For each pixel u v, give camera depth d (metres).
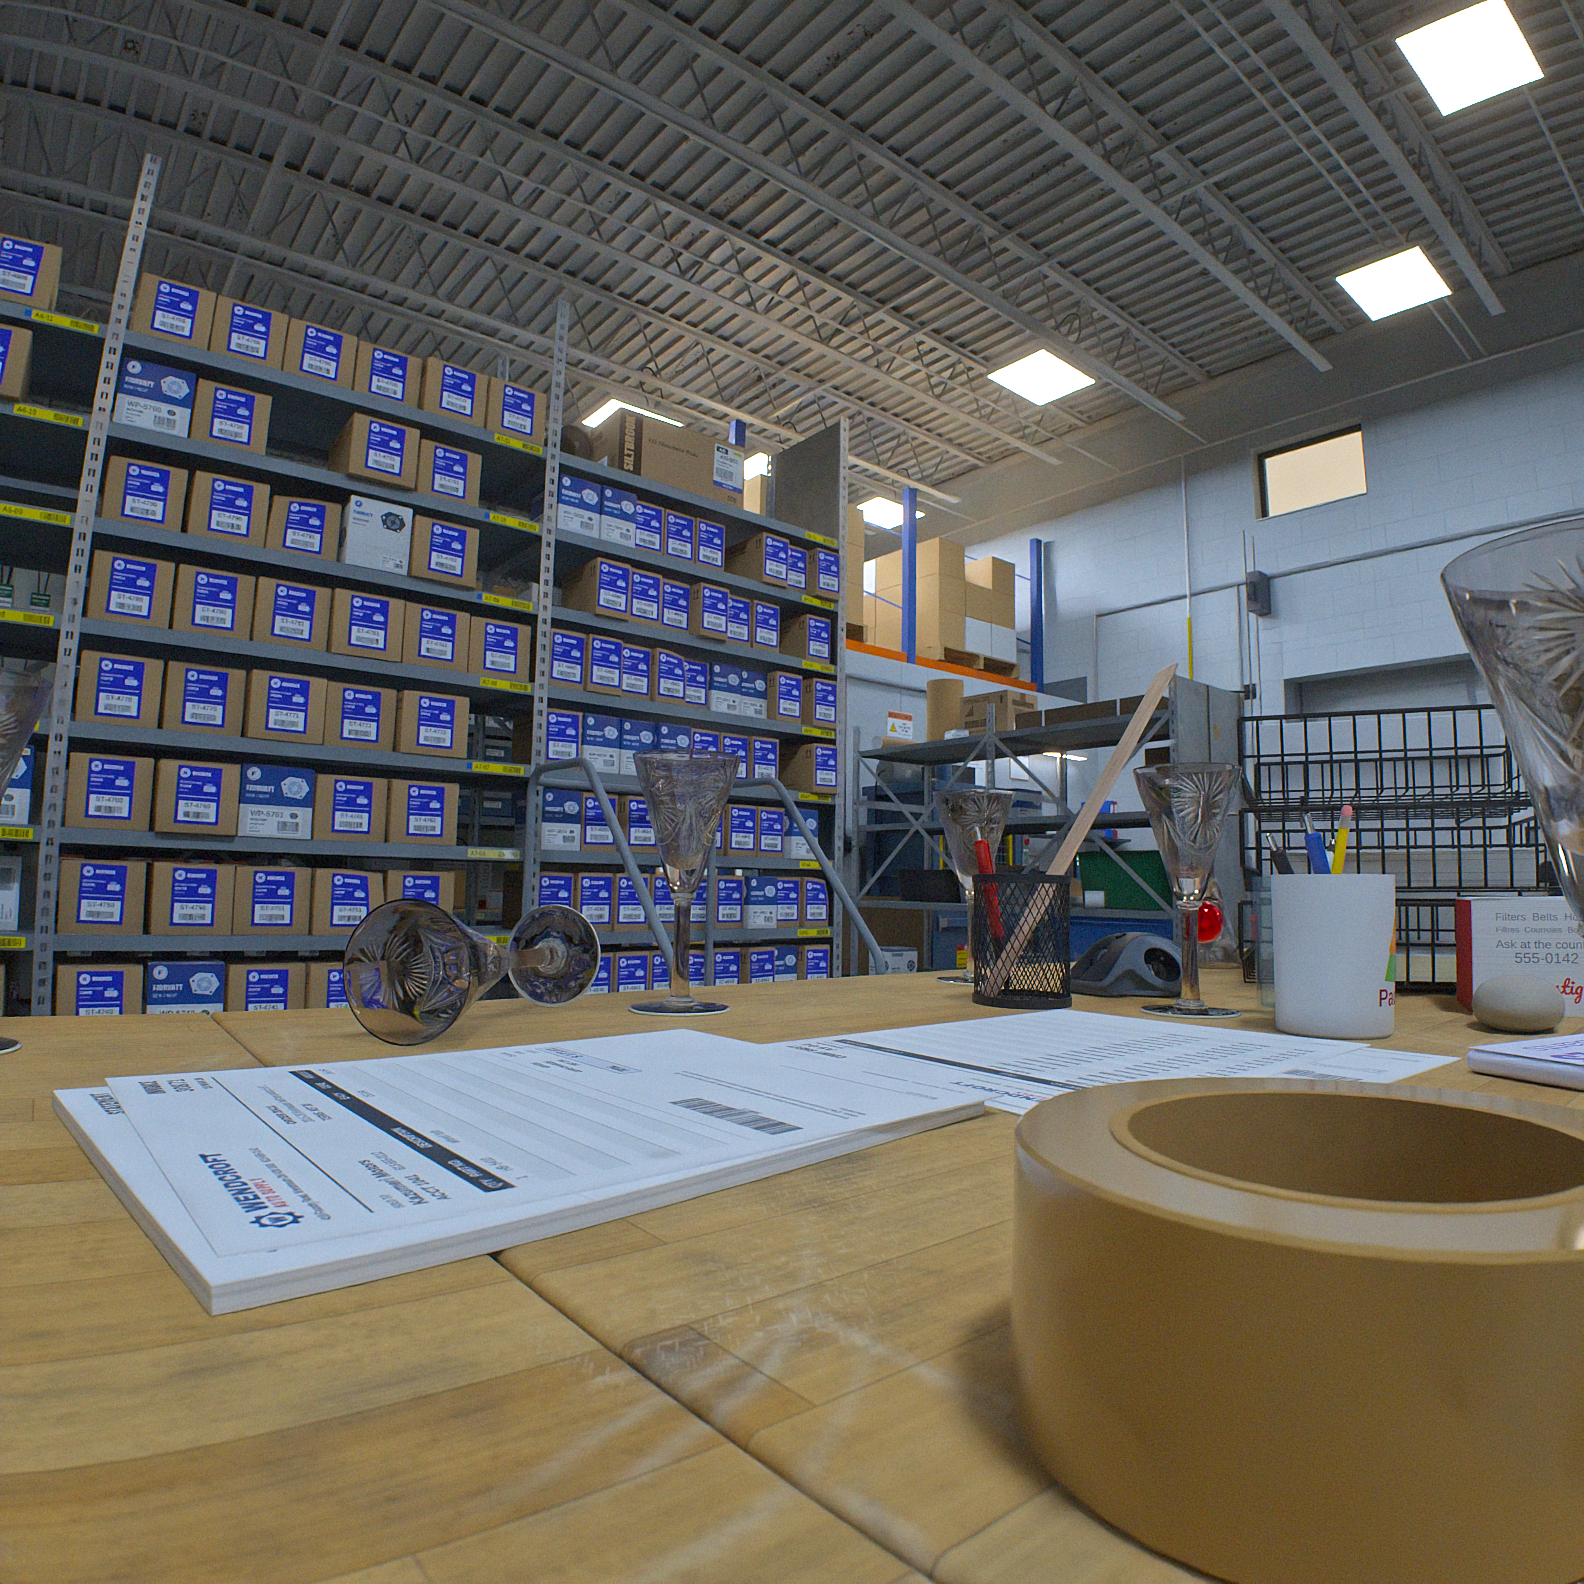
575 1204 0.243
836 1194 0.278
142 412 2.113
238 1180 0.243
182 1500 0.119
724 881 3.109
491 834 4.577
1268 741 1.159
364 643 2.417
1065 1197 0.139
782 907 3.266
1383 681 6.750
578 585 2.942
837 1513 0.133
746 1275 0.218
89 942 1.986
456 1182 0.254
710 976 2.912
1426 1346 0.102
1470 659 6.296
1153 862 3.999
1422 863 0.807
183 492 2.186
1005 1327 0.191
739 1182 0.284
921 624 7.893
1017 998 0.763
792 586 3.388
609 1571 0.115
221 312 2.239
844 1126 0.327
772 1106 0.355
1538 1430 0.098
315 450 2.765
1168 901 3.946
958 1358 0.178
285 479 2.429
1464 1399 0.100
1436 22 3.246
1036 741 4.701
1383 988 0.566
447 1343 0.177
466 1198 0.241
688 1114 0.340
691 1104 0.355
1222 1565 0.111
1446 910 1.079
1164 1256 0.122
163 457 2.267
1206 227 5.339
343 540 2.434
